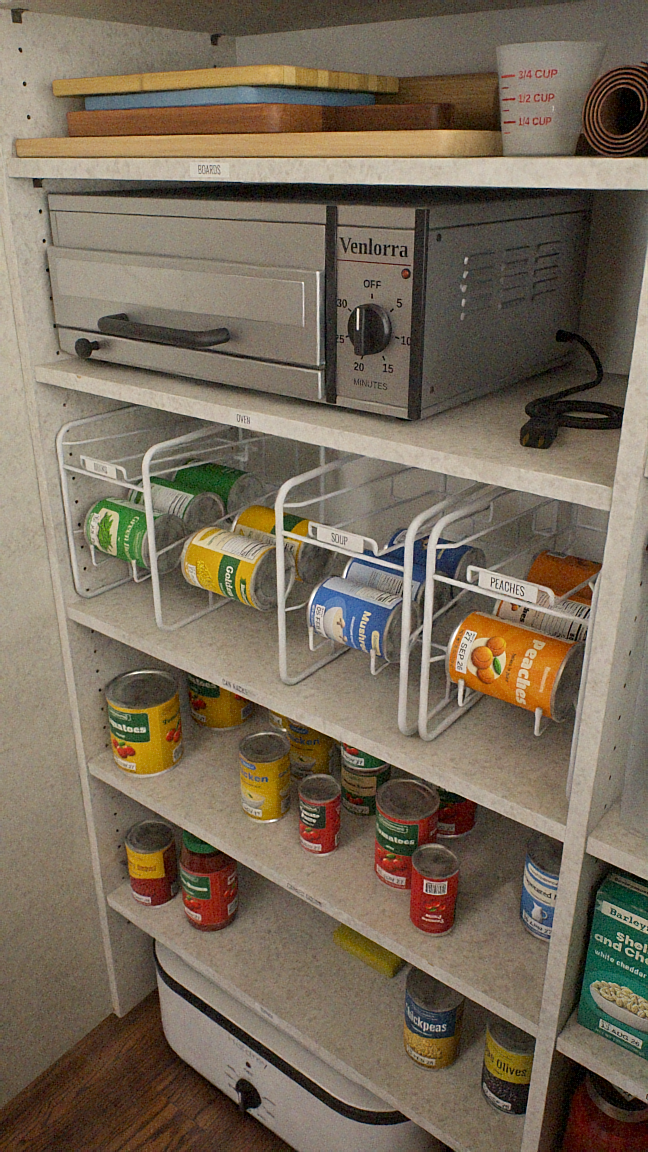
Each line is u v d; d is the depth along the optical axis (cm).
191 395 94.5
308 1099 124.5
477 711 98.3
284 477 140.6
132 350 100.0
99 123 92.8
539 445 75.2
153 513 112.3
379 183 71.6
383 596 92.9
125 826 142.9
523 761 90.2
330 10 97.1
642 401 64.1
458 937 102.7
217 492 121.4
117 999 153.0
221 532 106.6
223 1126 137.6
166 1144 135.1
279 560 95.0
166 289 93.1
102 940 149.0
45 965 139.9
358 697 100.9
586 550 112.6
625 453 66.1
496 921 104.8
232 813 122.2
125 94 92.0
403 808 106.3
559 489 70.8
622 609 71.0
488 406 89.8
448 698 99.1
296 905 141.4
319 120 85.2
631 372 63.9
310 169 75.2
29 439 113.0
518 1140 107.6
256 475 123.1
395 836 105.8
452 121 83.3
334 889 109.5
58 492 116.0
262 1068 129.6
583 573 93.6
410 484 126.0
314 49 112.9
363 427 83.2
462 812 116.0
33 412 110.9
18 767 125.4
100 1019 153.9
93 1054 148.7
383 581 97.8
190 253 91.3
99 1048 149.7
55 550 118.2
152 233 93.7
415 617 94.7
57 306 105.2
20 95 98.3
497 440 79.3
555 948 86.8
